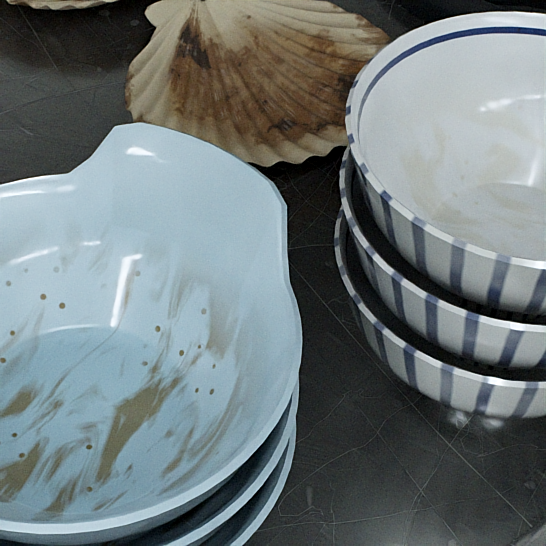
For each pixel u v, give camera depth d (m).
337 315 0.496
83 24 0.608
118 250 0.418
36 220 0.413
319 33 0.581
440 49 0.428
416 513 0.441
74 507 0.380
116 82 0.581
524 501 0.444
